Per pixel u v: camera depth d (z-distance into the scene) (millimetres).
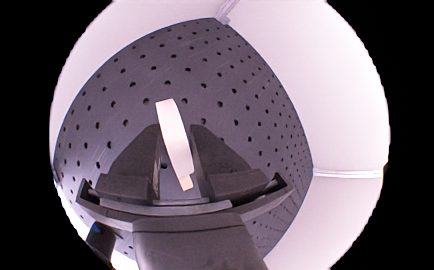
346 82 134
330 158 373
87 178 82
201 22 215
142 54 148
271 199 54
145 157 63
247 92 263
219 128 222
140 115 155
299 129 398
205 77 214
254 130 264
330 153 359
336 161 343
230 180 56
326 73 184
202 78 211
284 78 329
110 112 124
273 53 278
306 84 277
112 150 125
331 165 387
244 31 263
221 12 205
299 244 251
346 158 272
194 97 202
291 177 353
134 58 140
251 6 155
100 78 102
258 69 297
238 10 190
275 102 318
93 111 101
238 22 238
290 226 394
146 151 68
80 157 77
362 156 166
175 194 174
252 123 262
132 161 56
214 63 226
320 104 280
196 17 197
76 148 71
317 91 258
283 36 199
